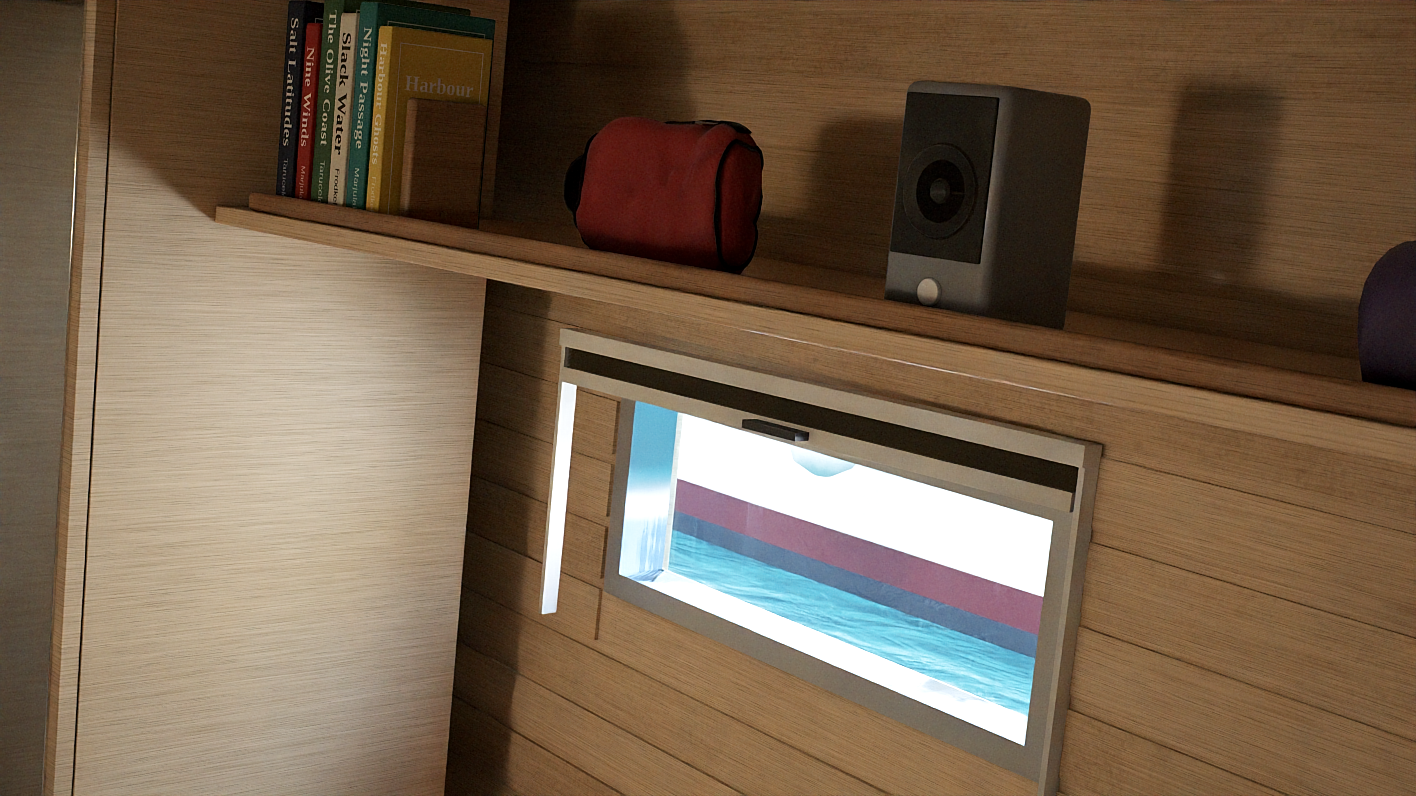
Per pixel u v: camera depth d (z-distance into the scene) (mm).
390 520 1983
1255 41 1363
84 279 1706
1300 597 1336
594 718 2037
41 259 1759
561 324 2089
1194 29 1406
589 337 1906
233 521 1852
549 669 2109
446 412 2010
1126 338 1282
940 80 1618
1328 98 1315
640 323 1969
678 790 1916
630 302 1338
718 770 1871
